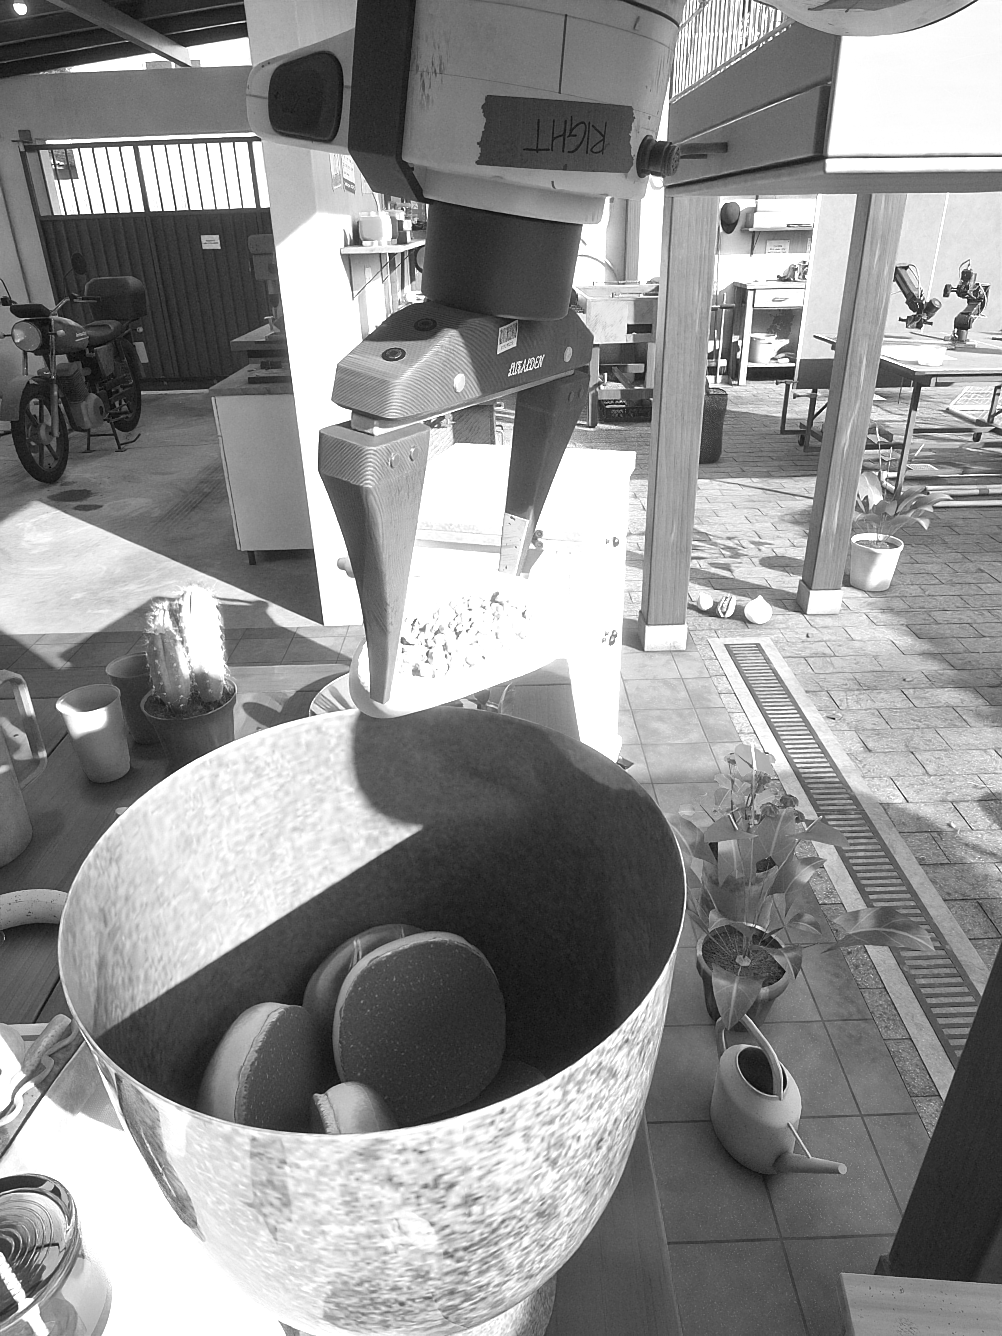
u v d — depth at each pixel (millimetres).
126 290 6138
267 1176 296
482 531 1533
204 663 1056
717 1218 1322
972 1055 942
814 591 3268
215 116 7133
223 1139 290
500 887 573
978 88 330
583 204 260
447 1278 338
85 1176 634
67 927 372
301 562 3956
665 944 427
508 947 583
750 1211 1330
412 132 241
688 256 2468
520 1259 354
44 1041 690
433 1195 304
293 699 1276
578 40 222
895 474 4955
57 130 7158
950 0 214
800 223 7381
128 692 1125
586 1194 364
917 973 1740
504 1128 298
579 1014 545
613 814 482
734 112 464
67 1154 650
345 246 3153
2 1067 599
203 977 509
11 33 5905
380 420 250
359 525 267
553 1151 322
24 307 5058
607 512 1749
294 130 268
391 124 241
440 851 575
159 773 1112
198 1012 505
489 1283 354
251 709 1253
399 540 279
